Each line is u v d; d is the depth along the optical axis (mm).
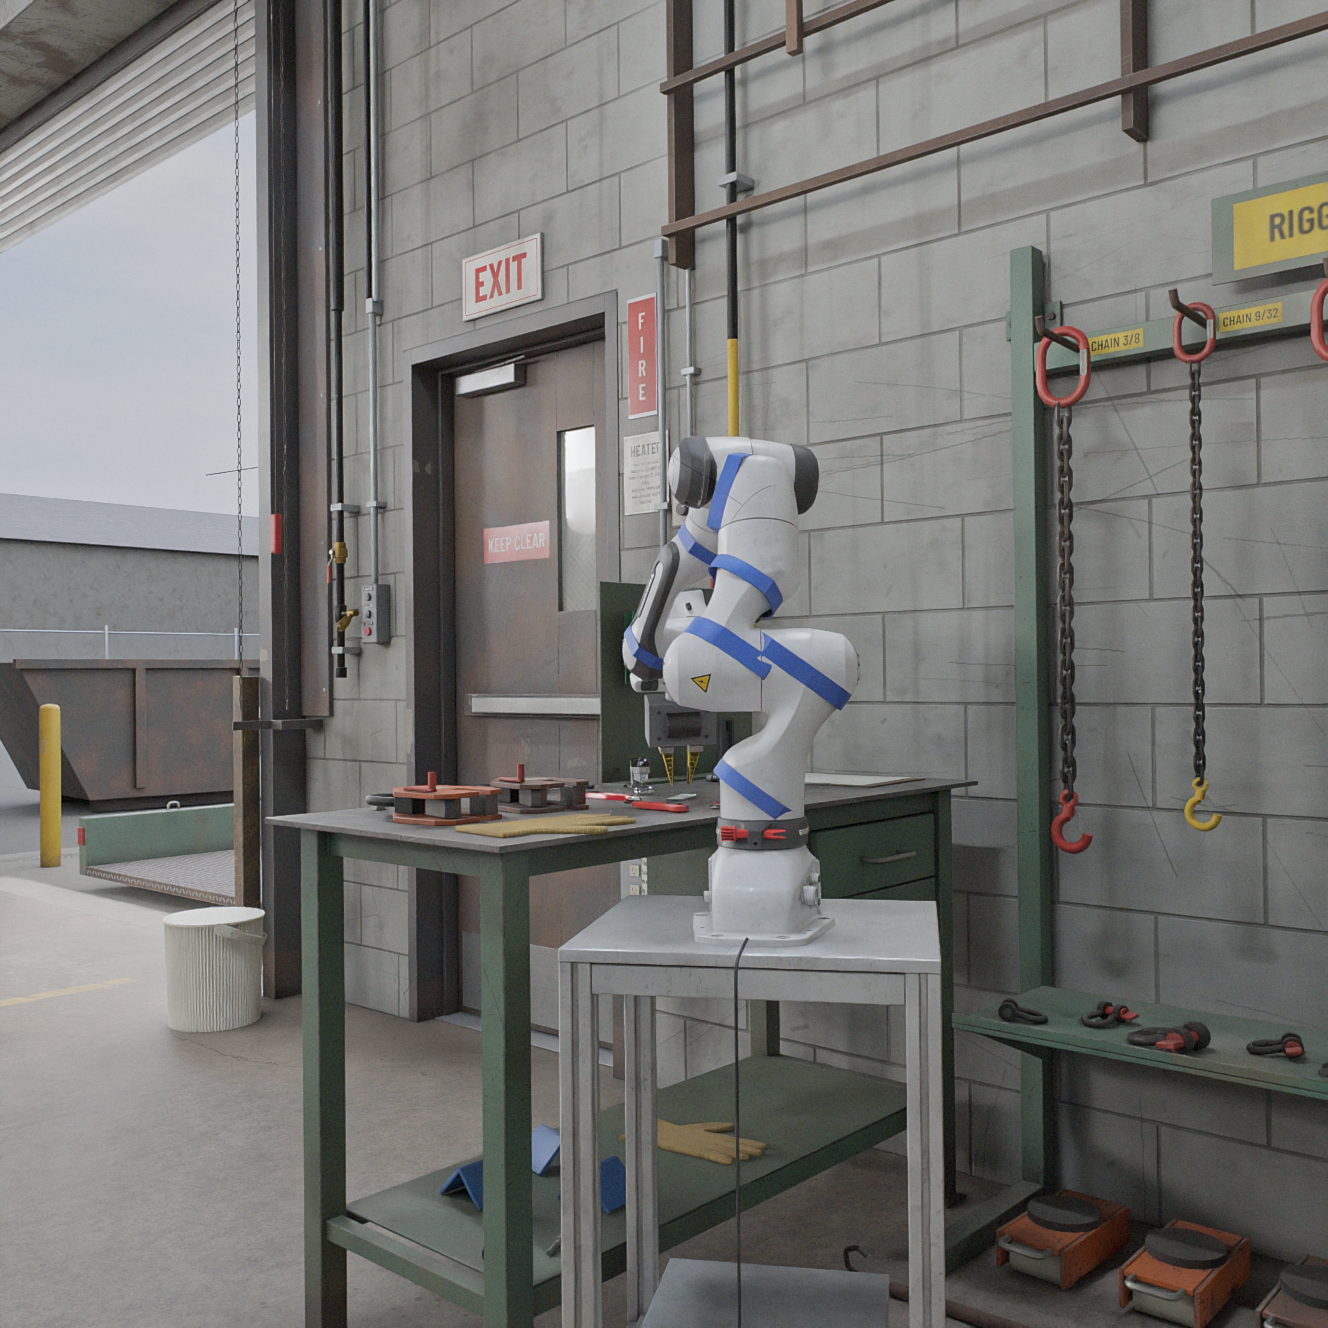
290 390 4466
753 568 1691
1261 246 2320
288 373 4461
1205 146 2450
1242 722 2406
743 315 3196
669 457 3360
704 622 1688
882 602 2929
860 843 2436
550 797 2400
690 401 3280
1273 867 2370
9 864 7740
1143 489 2530
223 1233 2534
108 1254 2446
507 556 4017
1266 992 2378
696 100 3297
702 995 1526
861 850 2438
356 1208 2108
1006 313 2711
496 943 1778
